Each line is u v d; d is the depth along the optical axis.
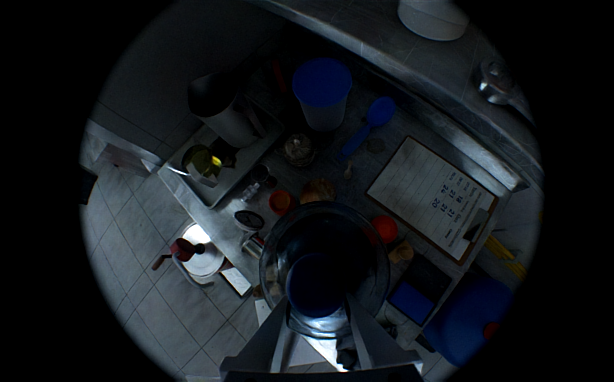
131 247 1.519
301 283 0.178
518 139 0.131
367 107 0.627
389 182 0.558
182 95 0.580
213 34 0.526
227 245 0.573
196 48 0.517
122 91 0.434
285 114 0.654
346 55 0.601
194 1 0.421
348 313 0.170
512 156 0.141
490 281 0.699
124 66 0.398
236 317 1.309
